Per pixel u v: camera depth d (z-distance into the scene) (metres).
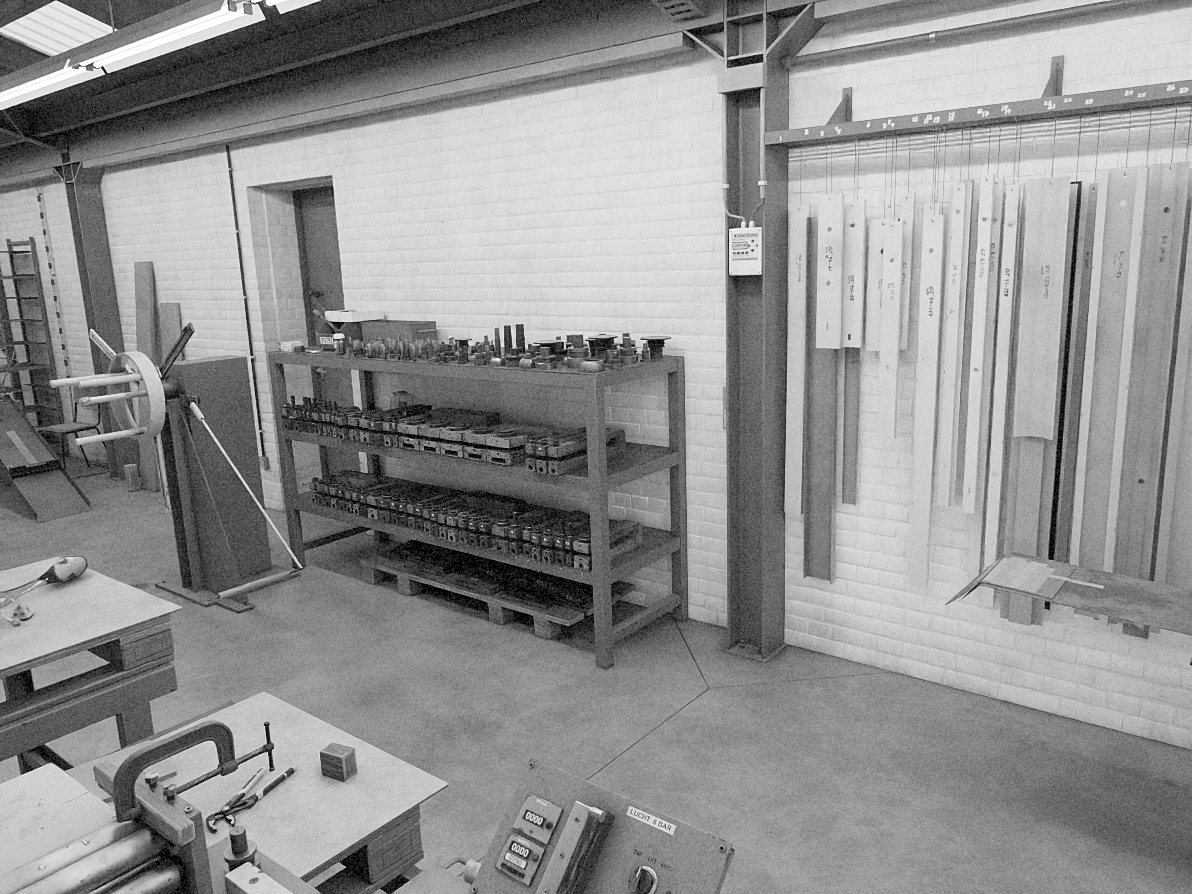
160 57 5.744
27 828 1.530
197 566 5.152
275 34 5.187
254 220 6.401
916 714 3.570
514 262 4.867
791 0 3.434
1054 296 3.095
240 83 5.778
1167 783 3.063
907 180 3.497
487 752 3.417
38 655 2.341
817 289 3.657
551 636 4.387
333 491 5.148
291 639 4.514
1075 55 3.070
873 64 3.494
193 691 4.001
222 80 5.522
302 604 4.971
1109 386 3.057
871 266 3.592
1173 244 2.924
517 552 4.255
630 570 4.128
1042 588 2.677
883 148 3.533
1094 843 2.777
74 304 8.460
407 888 1.581
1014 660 3.590
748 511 4.105
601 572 3.956
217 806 1.997
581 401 4.756
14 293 9.320
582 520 4.491
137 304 7.507
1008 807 2.968
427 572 4.987
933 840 2.819
